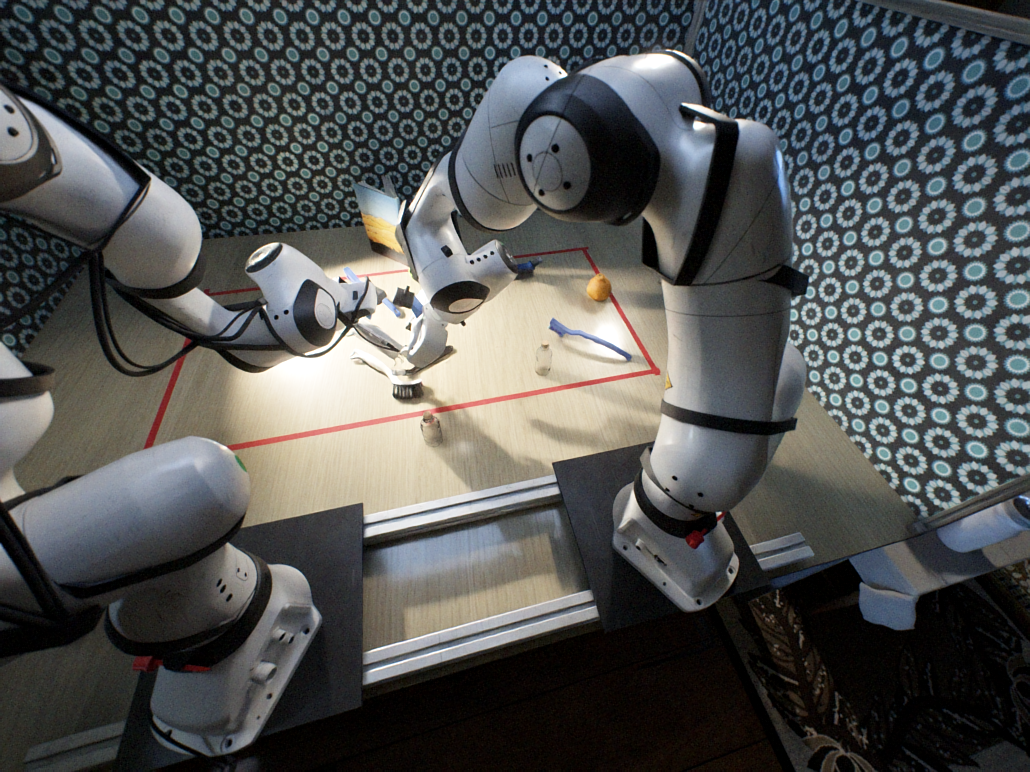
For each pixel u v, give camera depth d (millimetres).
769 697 1195
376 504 773
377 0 973
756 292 337
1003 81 596
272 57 1004
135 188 416
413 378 970
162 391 915
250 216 1269
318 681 565
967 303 676
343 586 640
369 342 745
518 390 961
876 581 1046
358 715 1133
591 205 319
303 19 967
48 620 303
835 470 863
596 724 1143
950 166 669
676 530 598
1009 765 1125
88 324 1034
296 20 965
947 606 1373
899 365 792
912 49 694
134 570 337
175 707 486
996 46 597
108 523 324
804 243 948
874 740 1145
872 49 751
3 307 939
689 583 621
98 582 321
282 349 638
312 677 567
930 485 773
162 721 492
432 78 1114
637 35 1155
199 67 986
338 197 1289
